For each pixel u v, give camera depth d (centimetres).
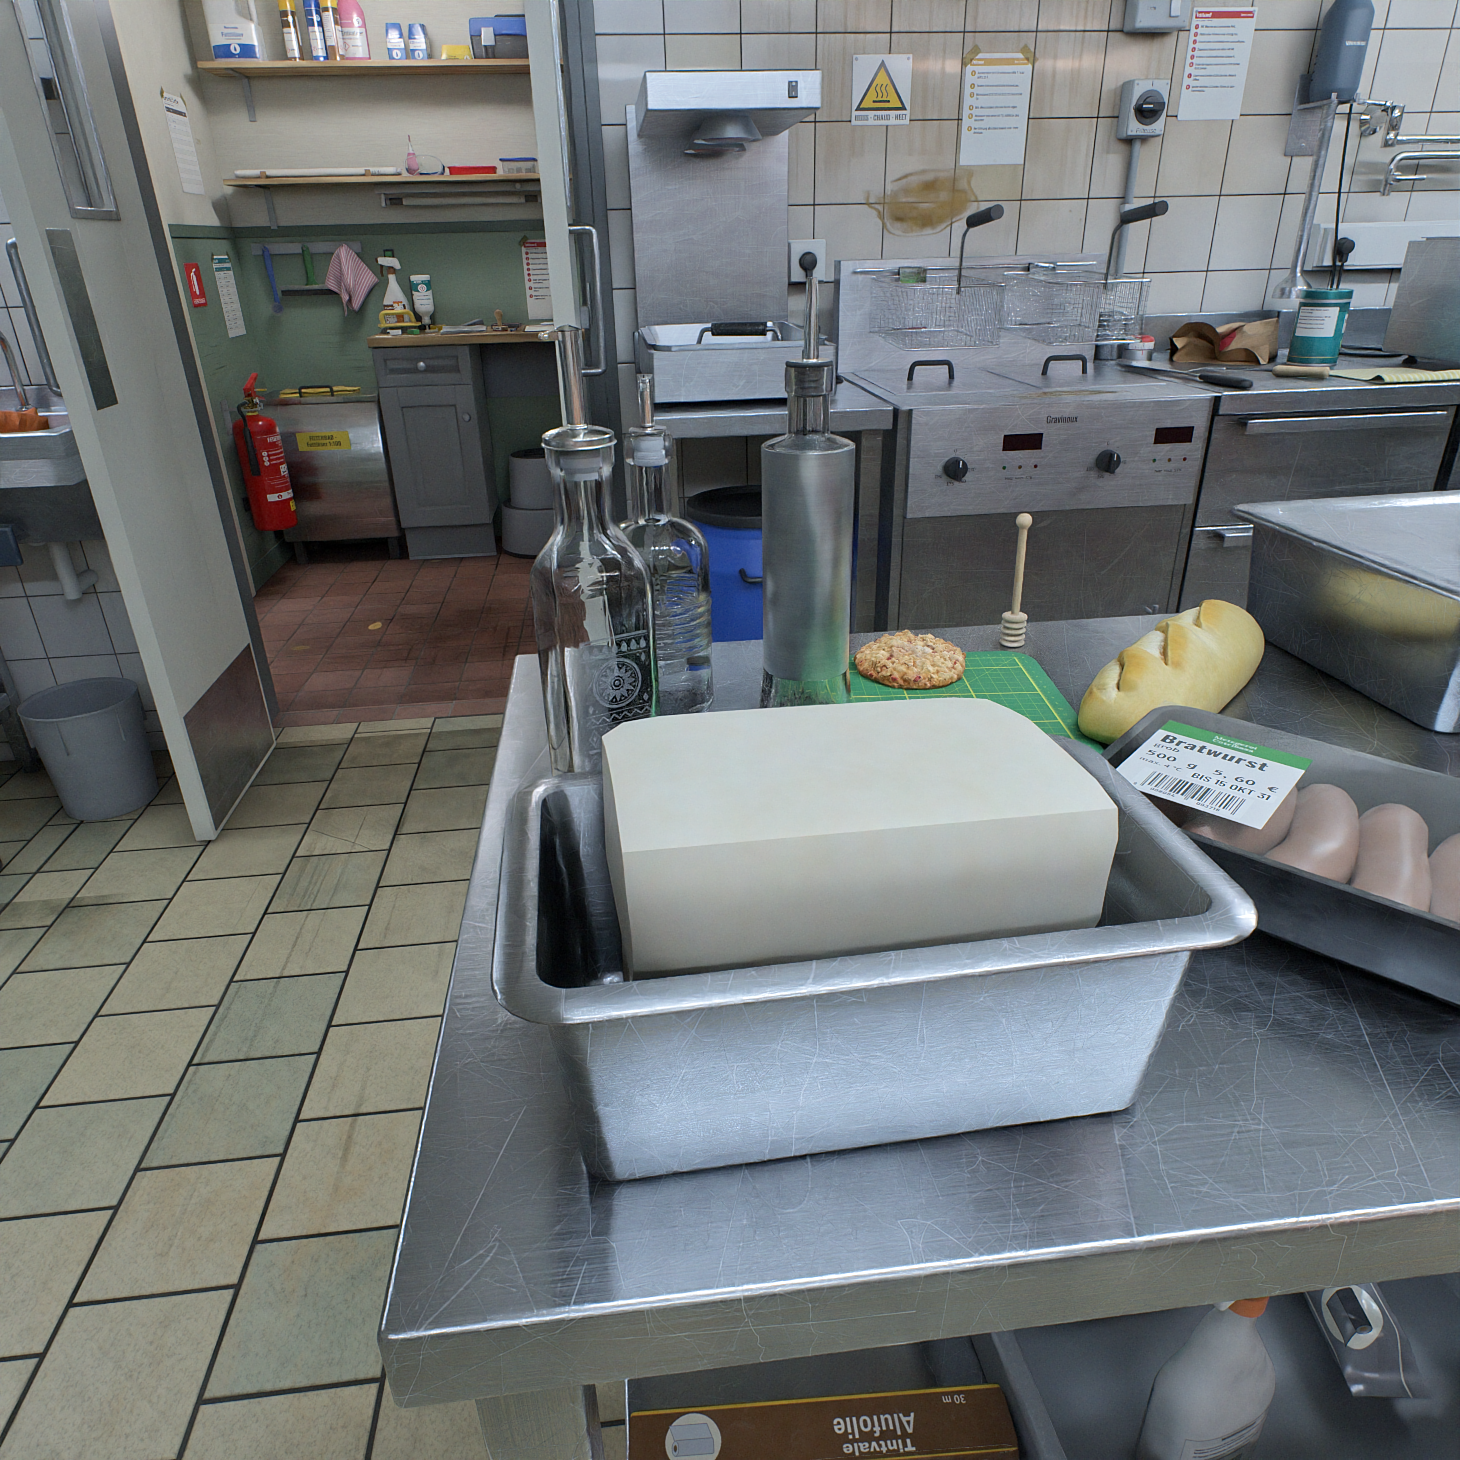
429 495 406.1
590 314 228.3
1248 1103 39.7
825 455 61.4
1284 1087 40.4
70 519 209.4
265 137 379.4
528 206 399.2
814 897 33.0
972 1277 34.0
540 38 165.7
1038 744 38.3
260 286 400.7
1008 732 39.1
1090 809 34.5
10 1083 158.9
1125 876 40.7
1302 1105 39.5
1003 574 196.3
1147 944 33.1
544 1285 33.5
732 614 201.9
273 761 257.5
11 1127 150.8
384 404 389.2
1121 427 184.2
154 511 204.6
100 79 194.8
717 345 179.4
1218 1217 35.2
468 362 386.1
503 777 65.6
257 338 408.6
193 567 221.3
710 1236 35.0
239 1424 111.7
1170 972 35.5
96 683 240.0
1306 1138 38.1
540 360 422.6
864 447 184.9
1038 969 34.4
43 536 215.1
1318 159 226.0
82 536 216.7
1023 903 34.9
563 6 208.7
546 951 36.1
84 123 190.3
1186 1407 78.3
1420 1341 94.1
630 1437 83.2
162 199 330.0
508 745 69.8
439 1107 40.5
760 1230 35.1
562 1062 33.9
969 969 32.1
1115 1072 37.9
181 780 215.3
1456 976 43.1
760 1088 35.4
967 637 86.5
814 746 37.6
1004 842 33.7
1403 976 44.7
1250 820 49.3
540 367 423.8
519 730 71.9
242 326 394.1
